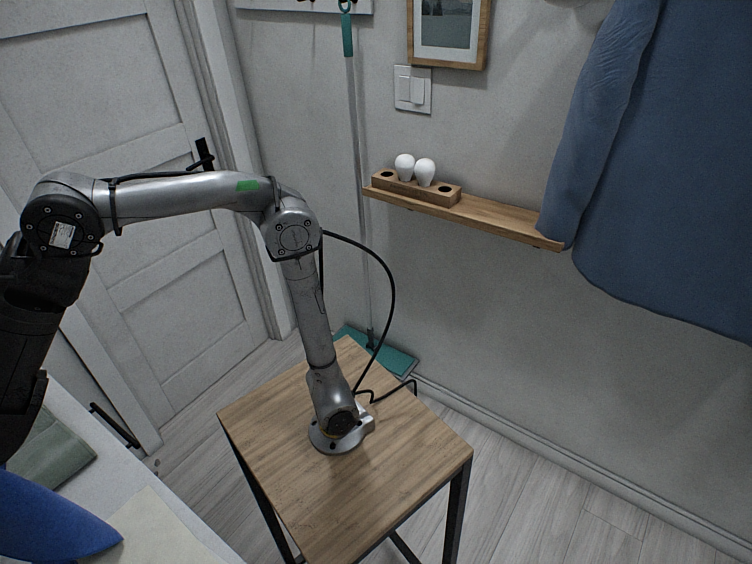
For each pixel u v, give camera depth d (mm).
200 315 1912
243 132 1667
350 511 713
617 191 926
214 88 1524
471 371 1723
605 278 1056
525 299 1380
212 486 1712
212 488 1706
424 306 1682
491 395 1729
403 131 1316
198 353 1975
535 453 1740
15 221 1178
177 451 1838
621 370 1311
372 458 782
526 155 1133
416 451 787
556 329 1371
